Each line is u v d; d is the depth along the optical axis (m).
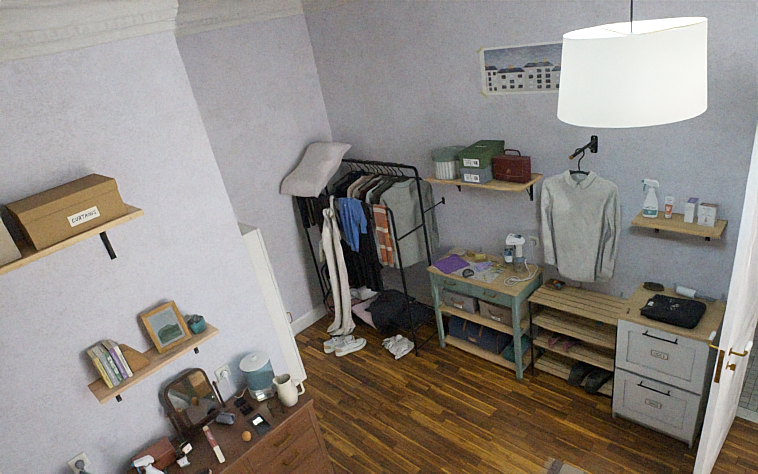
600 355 3.367
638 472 2.849
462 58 3.293
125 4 1.973
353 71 4.049
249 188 4.105
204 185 2.448
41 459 2.138
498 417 3.426
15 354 1.986
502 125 3.311
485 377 3.799
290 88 4.197
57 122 1.933
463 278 3.631
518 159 3.120
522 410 3.444
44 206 1.725
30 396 2.058
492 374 3.815
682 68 1.103
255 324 2.843
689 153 2.588
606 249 2.943
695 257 2.811
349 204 3.822
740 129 2.372
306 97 4.333
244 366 2.657
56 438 2.168
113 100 2.068
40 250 1.744
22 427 2.058
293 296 4.682
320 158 4.140
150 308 2.376
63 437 2.189
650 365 2.849
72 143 1.989
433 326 4.507
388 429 3.507
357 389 3.936
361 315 4.379
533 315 3.696
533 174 3.281
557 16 2.745
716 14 2.237
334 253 4.149
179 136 2.309
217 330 2.456
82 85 1.970
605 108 1.180
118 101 2.084
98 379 2.250
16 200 1.885
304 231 4.617
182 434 2.564
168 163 2.297
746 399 3.153
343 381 4.052
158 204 2.303
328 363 4.299
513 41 2.994
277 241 4.418
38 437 2.112
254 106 3.987
